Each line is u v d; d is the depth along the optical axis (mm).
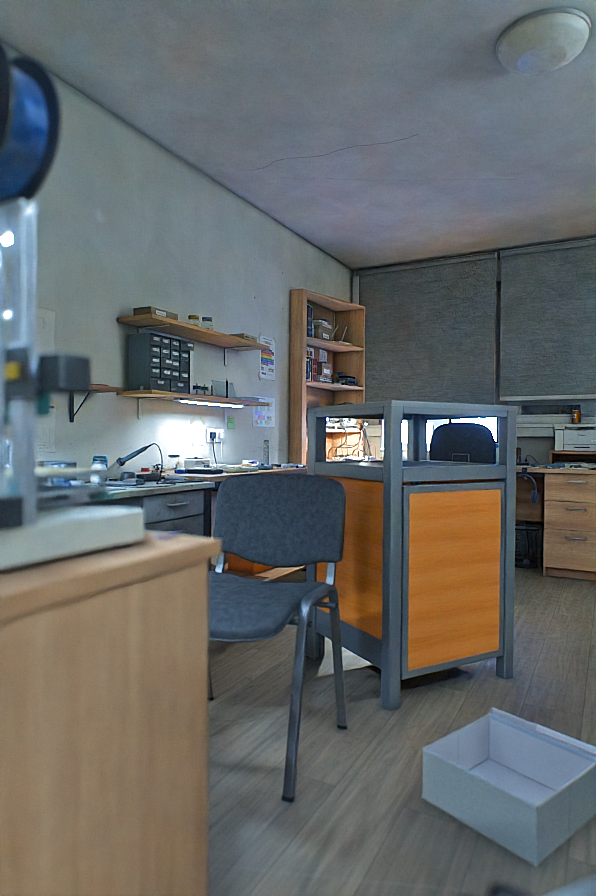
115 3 2127
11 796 592
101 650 695
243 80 2579
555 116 2849
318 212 4079
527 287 4748
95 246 2769
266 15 2182
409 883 1239
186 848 841
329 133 3022
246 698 2114
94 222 2762
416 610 2079
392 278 5276
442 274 5068
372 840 1370
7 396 667
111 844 713
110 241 2851
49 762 632
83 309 2712
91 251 2748
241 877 1252
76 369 662
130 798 740
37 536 684
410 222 4255
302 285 4611
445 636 2148
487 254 4853
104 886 704
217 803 1505
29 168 734
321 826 1419
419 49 2366
